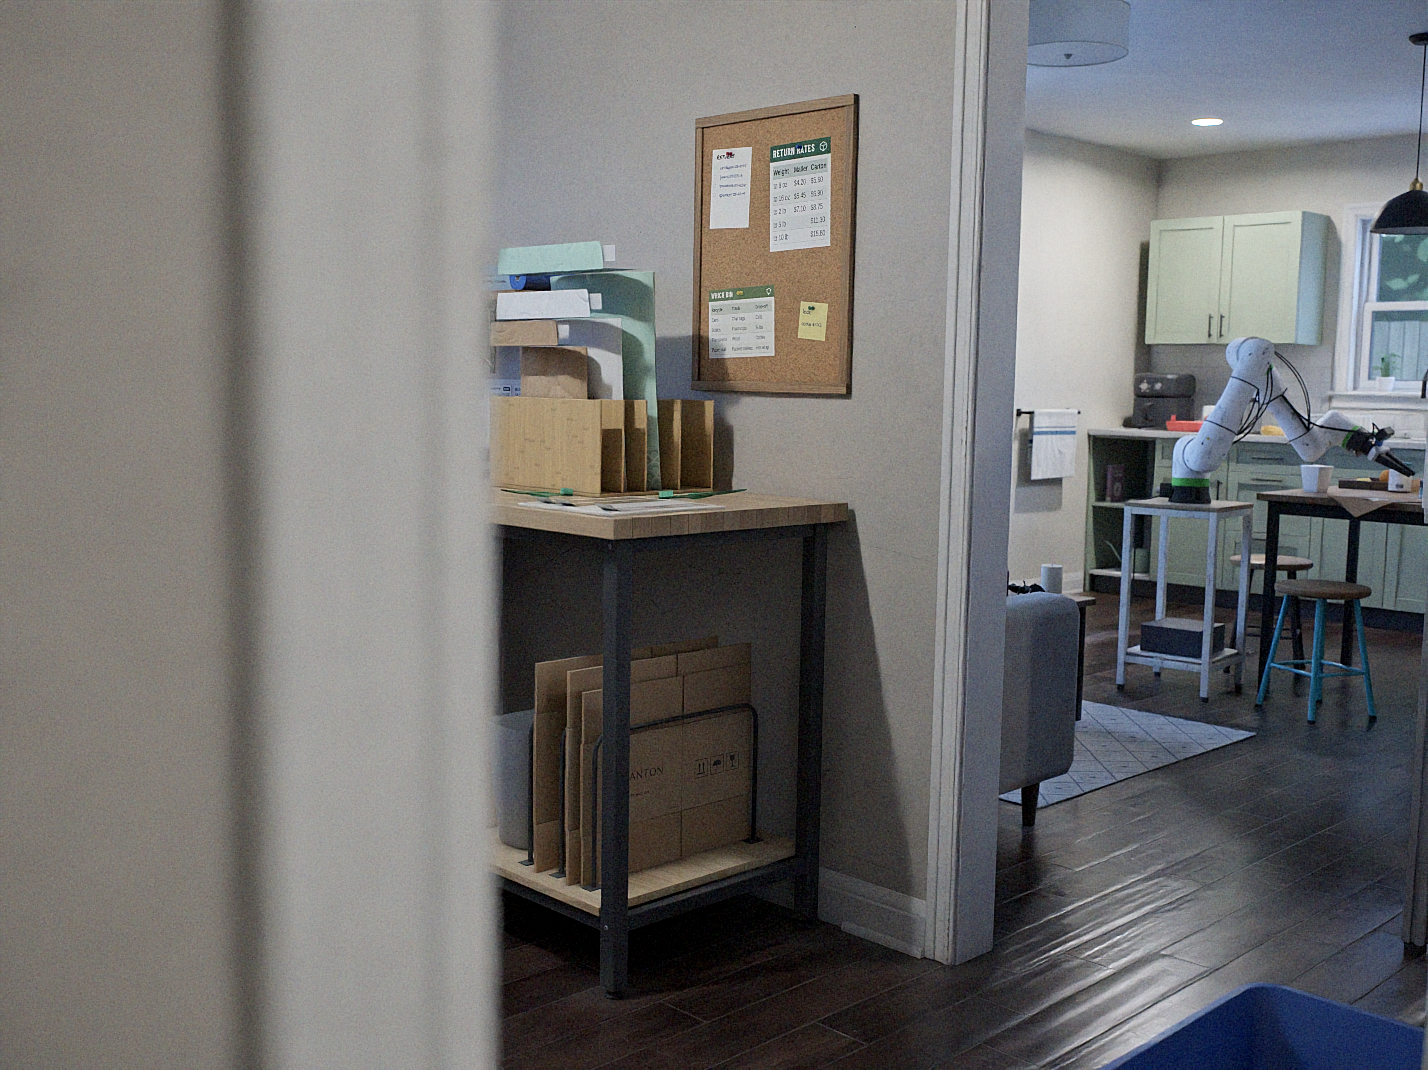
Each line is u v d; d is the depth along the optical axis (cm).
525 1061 248.7
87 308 31.1
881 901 304.5
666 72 336.1
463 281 36.1
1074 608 378.4
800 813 309.2
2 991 31.1
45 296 30.5
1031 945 304.2
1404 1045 188.9
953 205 280.2
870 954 298.0
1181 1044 187.4
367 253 34.4
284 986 34.1
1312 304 774.7
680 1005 272.1
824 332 305.9
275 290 32.4
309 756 34.0
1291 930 315.1
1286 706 537.4
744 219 320.1
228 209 33.1
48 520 31.0
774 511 288.1
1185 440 549.1
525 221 376.4
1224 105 680.6
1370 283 777.9
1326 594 508.1
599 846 287.0
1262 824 391.4
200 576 33.4
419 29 34.9
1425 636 297.4
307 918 34.3
